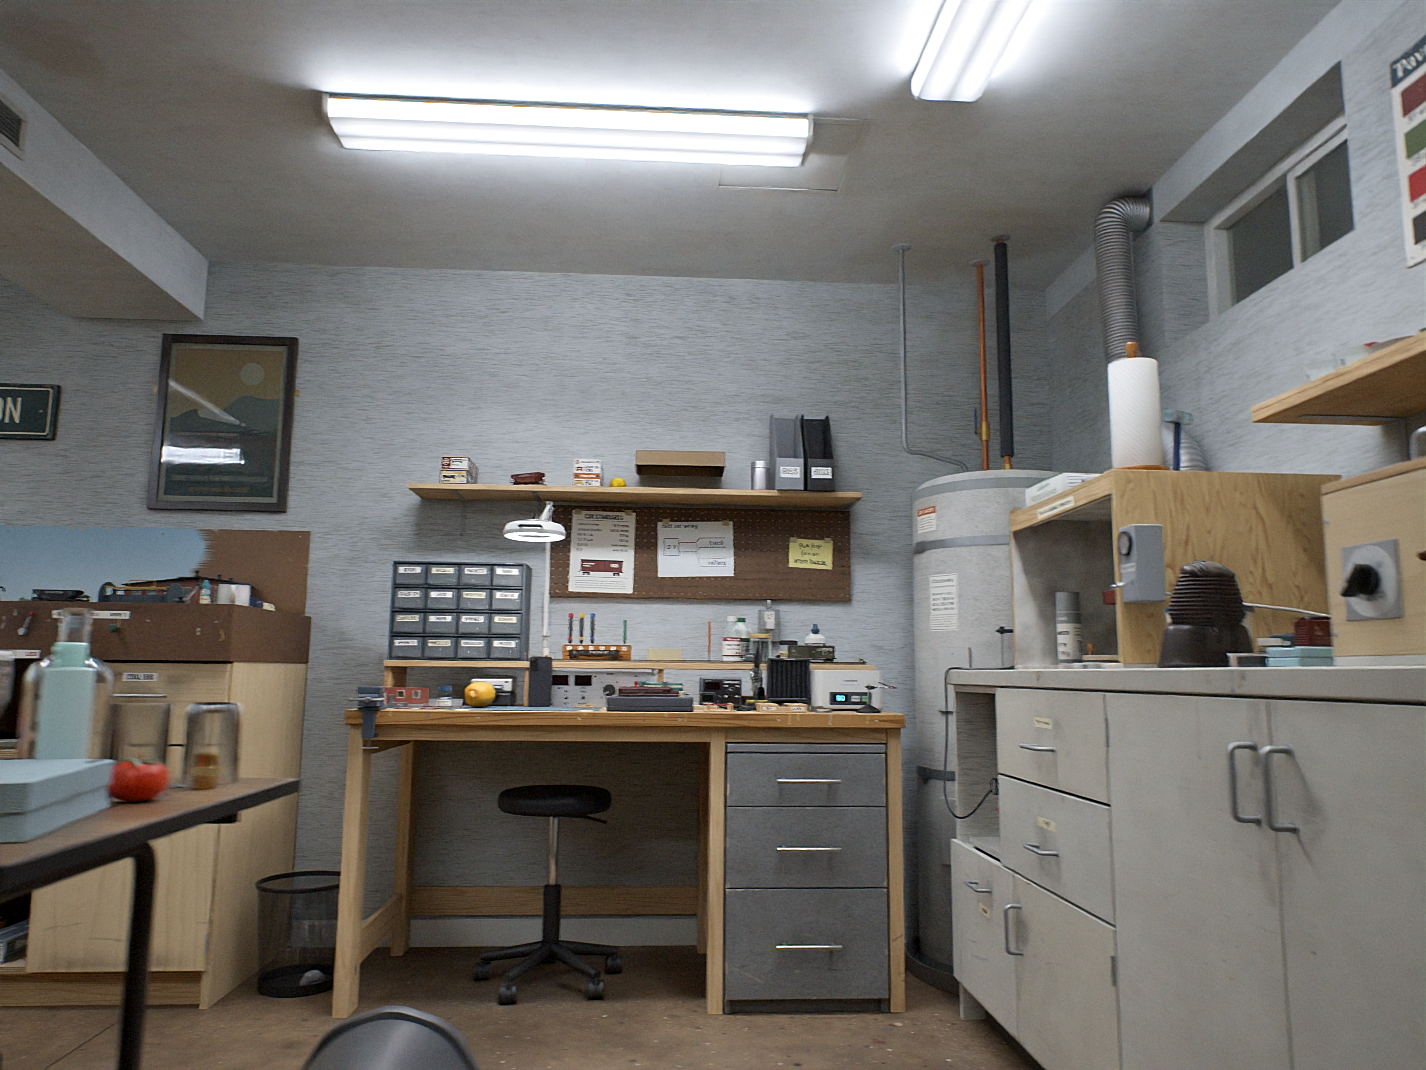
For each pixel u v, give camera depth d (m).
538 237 3.237
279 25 2.185
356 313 3.458
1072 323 3.388
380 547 3.353
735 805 2.635
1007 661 2.846
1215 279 2.755
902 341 3.224
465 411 3.435
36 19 2.173
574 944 2.864
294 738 3.175
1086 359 3.272
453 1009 2.596
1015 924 2.156
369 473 3.385
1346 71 2.052
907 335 3.572
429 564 3.021
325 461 3.381
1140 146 2.646
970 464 3.521
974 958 2.422
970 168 2.769
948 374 3.562
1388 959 1.070
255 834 2.875
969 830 2.624
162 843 2.610
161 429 3.342
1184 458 2.469
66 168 2.615
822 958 2.595
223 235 3.247
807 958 2.593
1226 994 1.368
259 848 2.906
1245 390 2.384
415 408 3.425
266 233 3.228
